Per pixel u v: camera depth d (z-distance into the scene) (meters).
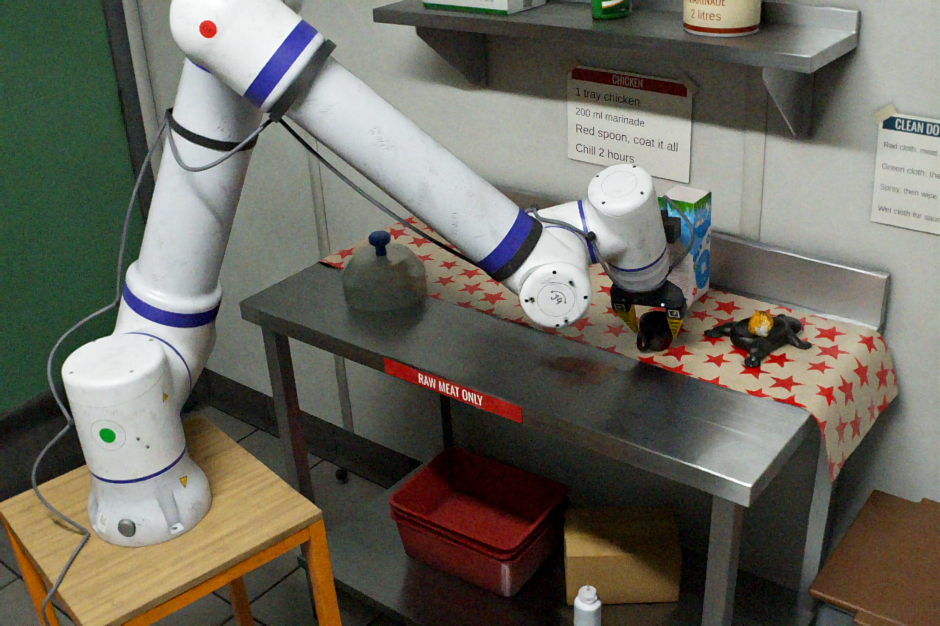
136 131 2.956
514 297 1.988
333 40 2.417
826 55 1.533
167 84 2.910
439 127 2.317
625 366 1.733
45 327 2.881
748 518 2.201
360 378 2.878
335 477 3.023
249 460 1.733
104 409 1.444
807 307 1.881
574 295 1.386
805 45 1.546
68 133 2.788
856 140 1.719
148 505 1.525
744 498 1.435
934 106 1.608
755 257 1.910
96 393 1.433
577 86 2.034
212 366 3.369
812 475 2.051
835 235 1.815
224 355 3.292
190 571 1.483
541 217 1.508
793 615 2.074
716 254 1.962
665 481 2.312
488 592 2.205
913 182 1.677
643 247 1.524
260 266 2.969
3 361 2.795
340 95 1.292
